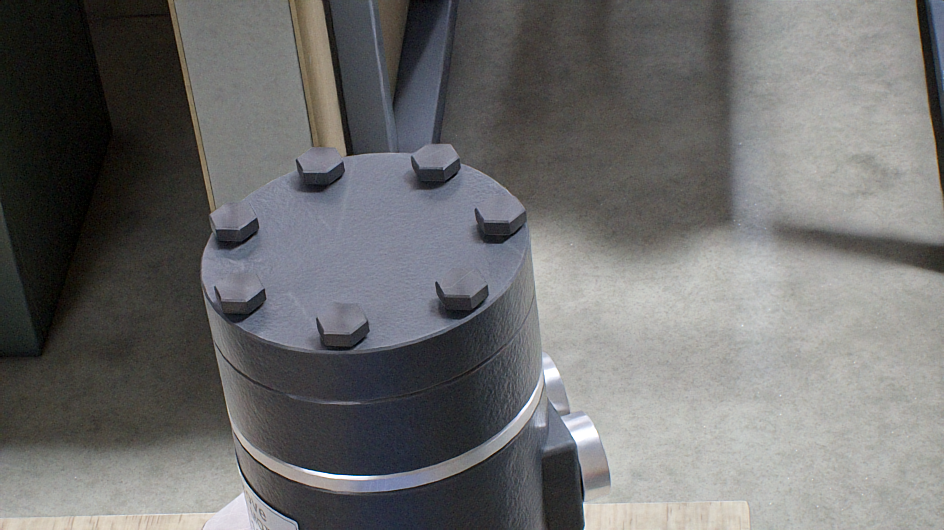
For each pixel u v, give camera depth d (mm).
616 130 2637
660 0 2834
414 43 2753
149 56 2881
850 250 2420
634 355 2335
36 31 2476
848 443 2200
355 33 2258
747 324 2350
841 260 2409
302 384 675
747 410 2252
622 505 864
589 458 737
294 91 2160
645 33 2782
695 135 2610
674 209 2511
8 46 2381
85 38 2659
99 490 2280
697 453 2215
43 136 2486
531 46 2791
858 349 2300
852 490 2151
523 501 721
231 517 786
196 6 2116
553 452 727
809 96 2640
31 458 2329
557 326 2385
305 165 725
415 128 2618
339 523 704
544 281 2444
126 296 2514
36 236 2449
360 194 721
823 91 2644
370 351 663
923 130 2564
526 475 718
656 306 2389
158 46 2896
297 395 678
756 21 2772
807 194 2502
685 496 2172
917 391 2243
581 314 2395
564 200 2548
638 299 2402
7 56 2376
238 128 2191
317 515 706
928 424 2206
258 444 705
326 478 695
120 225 2615
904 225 2440
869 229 2443
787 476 2176
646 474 2201
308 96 2164
